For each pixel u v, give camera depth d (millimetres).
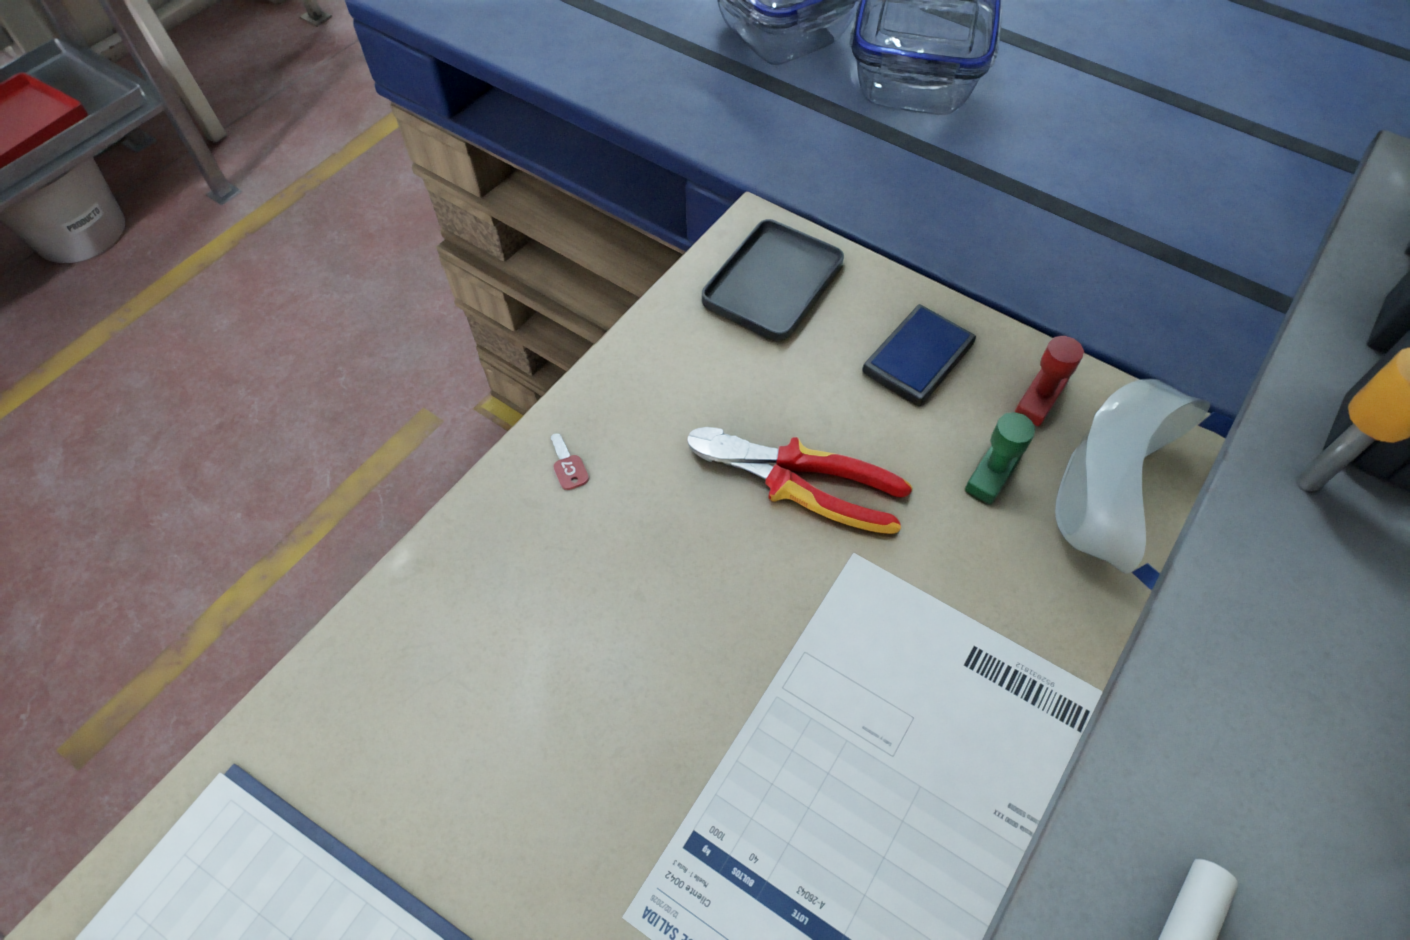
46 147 1829
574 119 1036
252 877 562
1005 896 319
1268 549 381
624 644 647
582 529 695
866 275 835
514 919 554
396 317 1984
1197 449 736
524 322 1574
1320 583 373
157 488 1754
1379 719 343
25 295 2014
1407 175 503
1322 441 410
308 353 1931
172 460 1788
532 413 752
